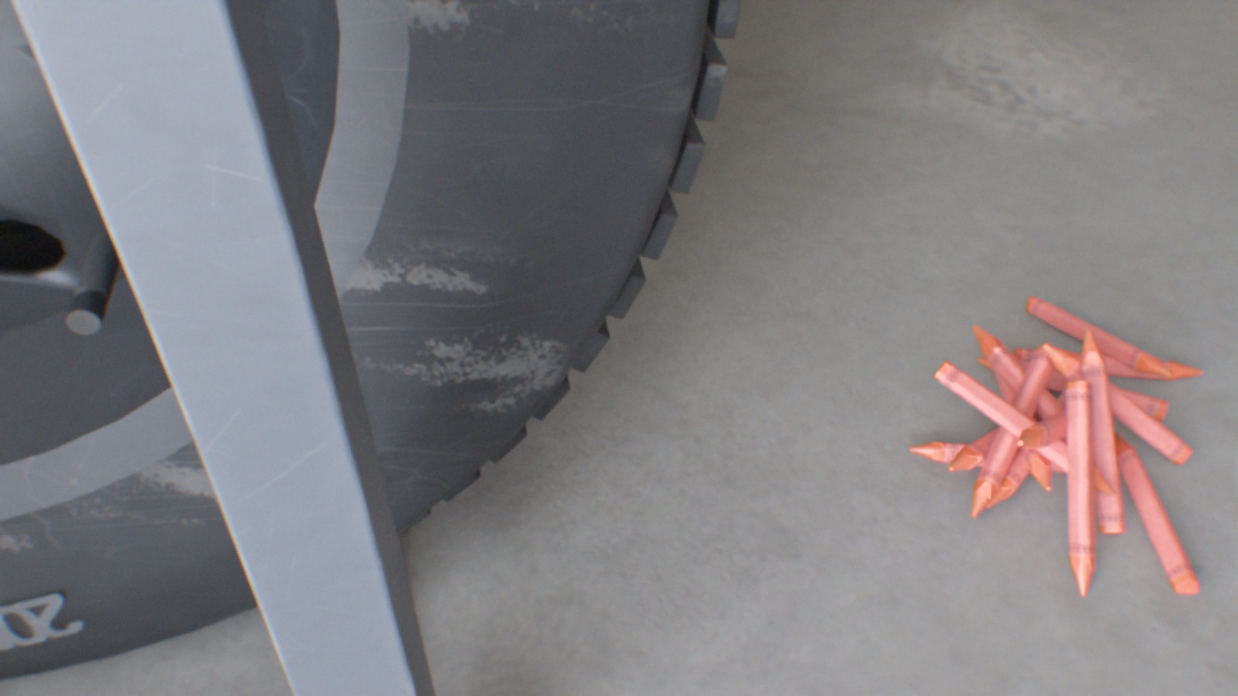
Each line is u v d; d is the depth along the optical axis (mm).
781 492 590
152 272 238
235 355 255
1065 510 577
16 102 376
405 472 441
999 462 560
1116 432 619
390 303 393
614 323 701
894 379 655
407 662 340
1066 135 860
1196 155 832
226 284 243
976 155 842
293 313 250
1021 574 547
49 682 516
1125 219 773
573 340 418
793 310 706
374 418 420
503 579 551
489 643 523
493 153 359
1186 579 531
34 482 425
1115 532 556
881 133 870
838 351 676
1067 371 577
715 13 368
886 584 544
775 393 648
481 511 585
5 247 487
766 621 529
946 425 626
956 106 899
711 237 769
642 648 519
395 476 441
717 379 659
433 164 363
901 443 616
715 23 369
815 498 587
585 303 407
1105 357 650
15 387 441
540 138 356
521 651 520
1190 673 505
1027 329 687
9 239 491
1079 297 710
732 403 643
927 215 783
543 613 535
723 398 646
